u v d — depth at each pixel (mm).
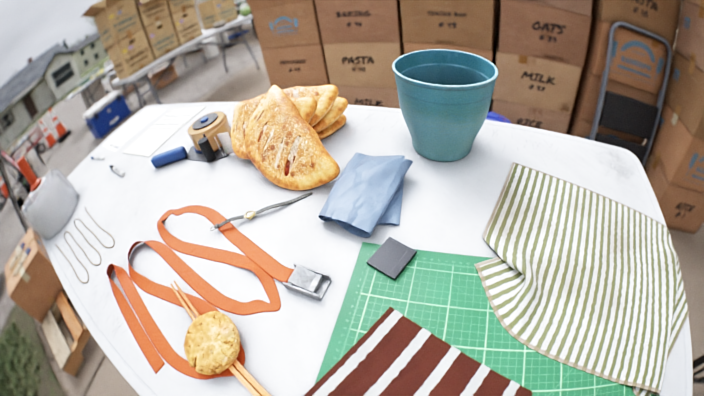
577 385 219
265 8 1636
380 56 1651
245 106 586
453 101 411
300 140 486
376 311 337
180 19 2276
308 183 499
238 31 6631
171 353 301
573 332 267
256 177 559
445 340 298
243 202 510
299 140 487
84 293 368
